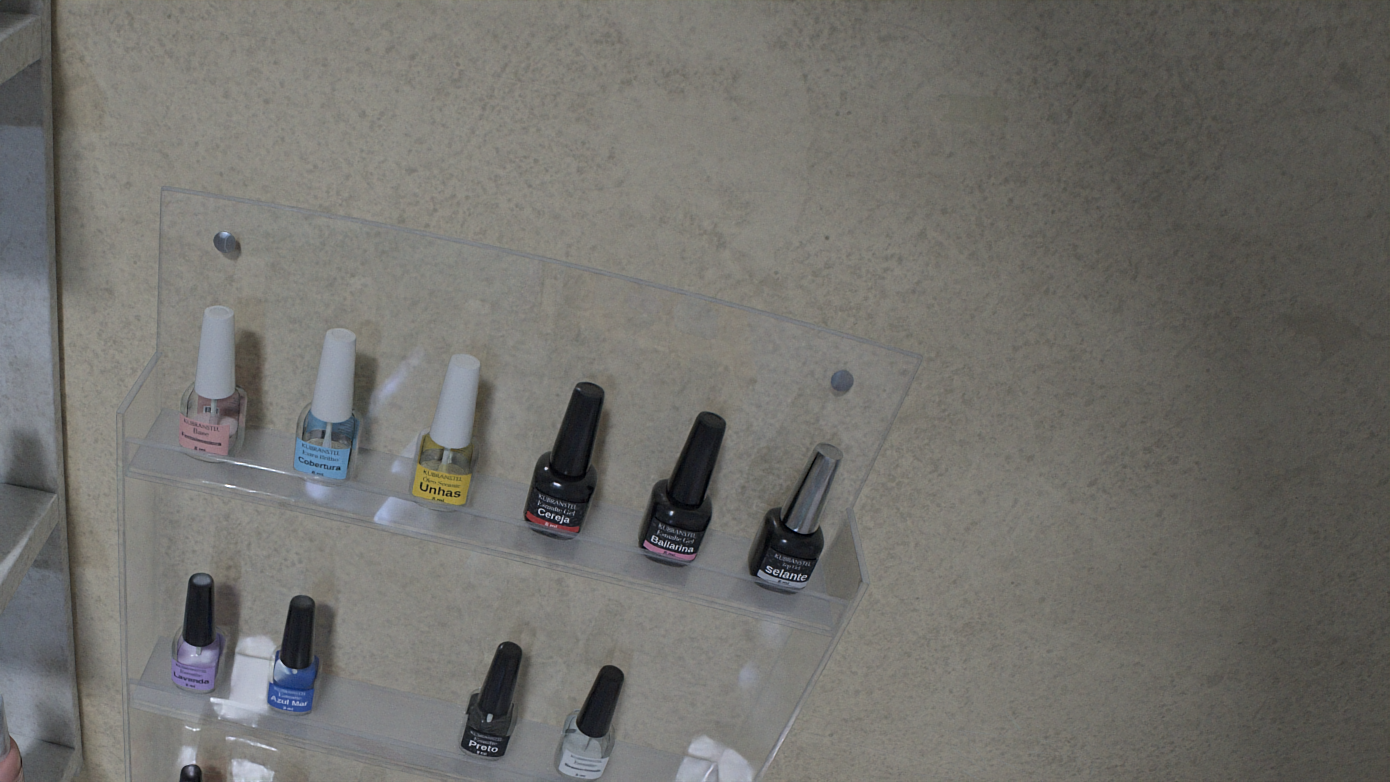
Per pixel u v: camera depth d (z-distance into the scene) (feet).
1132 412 1.419
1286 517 1.458
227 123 1.441
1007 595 1.676
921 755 1.946
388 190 1.465
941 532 1.630
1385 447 1.346
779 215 1.368
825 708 1.921
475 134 1.387
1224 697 1.702
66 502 1.961
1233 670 1.662
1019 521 1.583
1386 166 1.116
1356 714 1.657
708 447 1.490
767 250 1.405
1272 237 1.211
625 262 1.464
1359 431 1.342
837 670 1.858
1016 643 1.734
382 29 1.316
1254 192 1.182
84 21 1.373
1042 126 1.205
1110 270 1.298
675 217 1.405
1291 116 1.113
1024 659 1.751
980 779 1.954
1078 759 1.869
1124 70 1.136
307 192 1.490
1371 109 1.081
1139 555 1.567
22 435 1.828
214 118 1.439
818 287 1.422
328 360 1.527
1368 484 1.389
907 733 1.918
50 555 2.002
